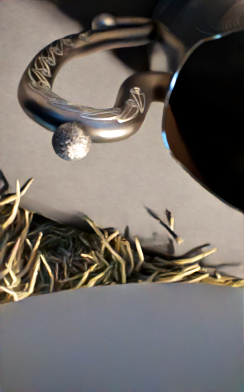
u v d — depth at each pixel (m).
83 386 0.062
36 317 0.073
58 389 0.062
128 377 0.063
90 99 0.276
